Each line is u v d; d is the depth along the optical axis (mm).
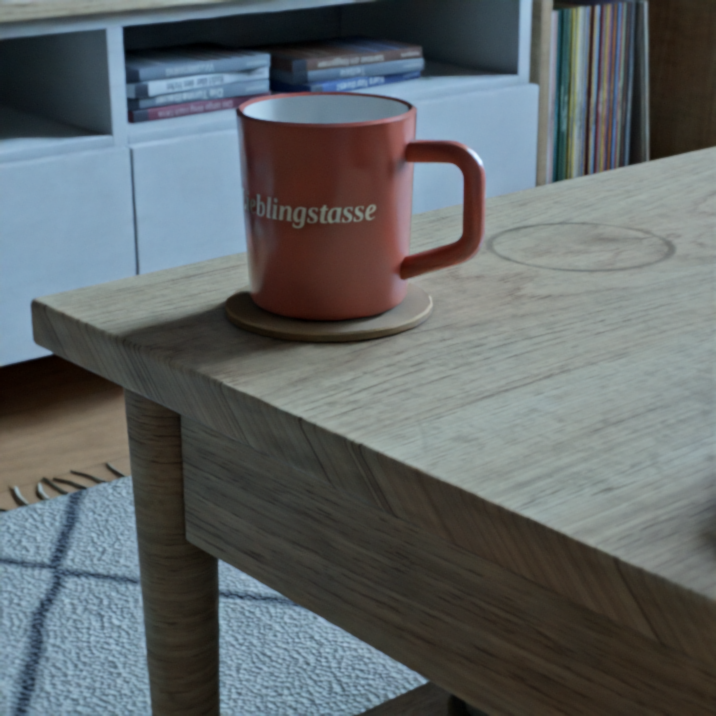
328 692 1244
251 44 2311
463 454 605
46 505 1578
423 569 665
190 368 699
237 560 775
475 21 2096
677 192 998
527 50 2052
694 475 585
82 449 1725
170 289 810
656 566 516
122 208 1716
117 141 1715
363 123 708
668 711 574
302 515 724
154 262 1759
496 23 2066
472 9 2096
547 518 551
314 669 1277
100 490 1611
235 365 701
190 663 838
